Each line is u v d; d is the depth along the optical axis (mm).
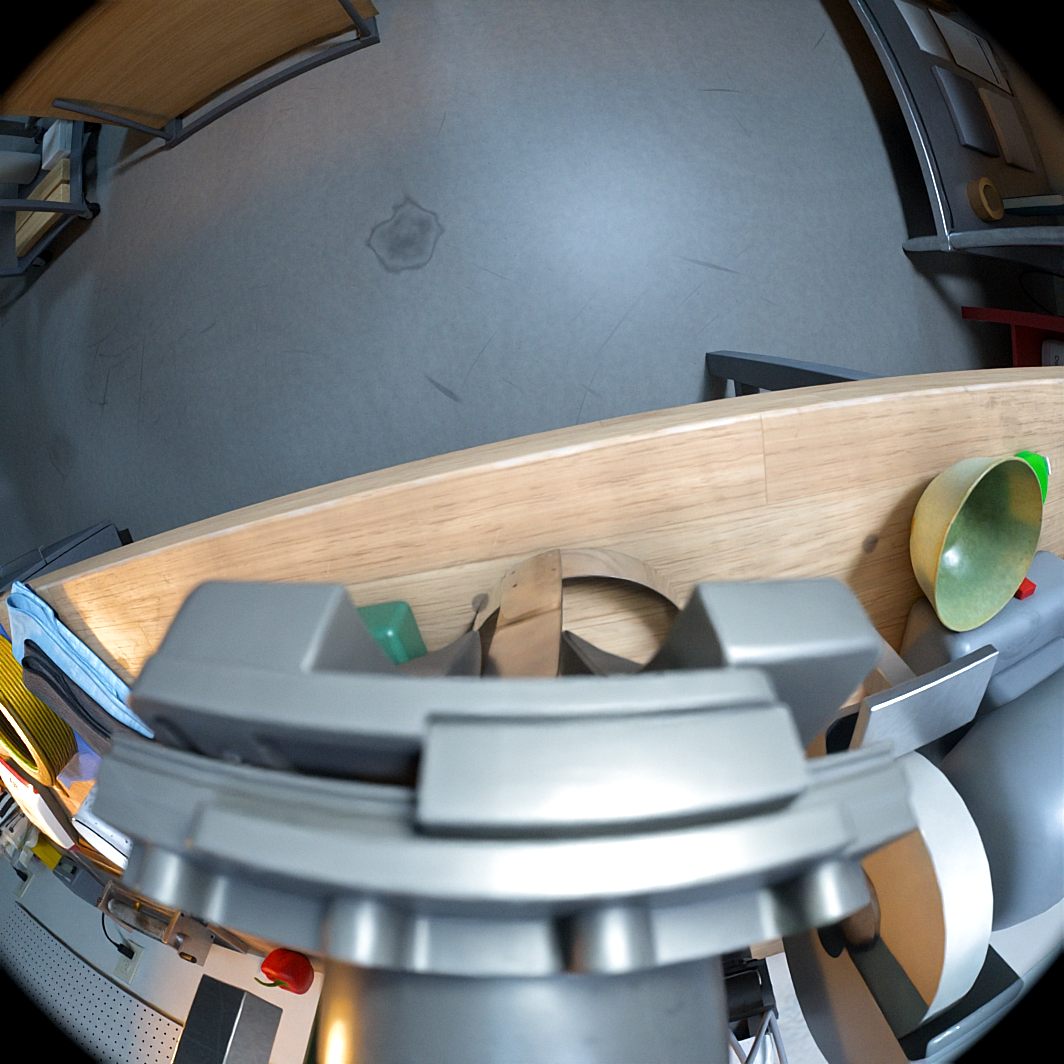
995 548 168
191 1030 67
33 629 225
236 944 495
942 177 584
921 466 180
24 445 1113
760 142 779
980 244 558
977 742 136
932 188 611
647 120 786
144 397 1059
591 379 1032
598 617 215
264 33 539
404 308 981
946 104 481
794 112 728
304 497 222
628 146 817
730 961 234
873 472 183
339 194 872
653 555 202
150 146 758
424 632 222
